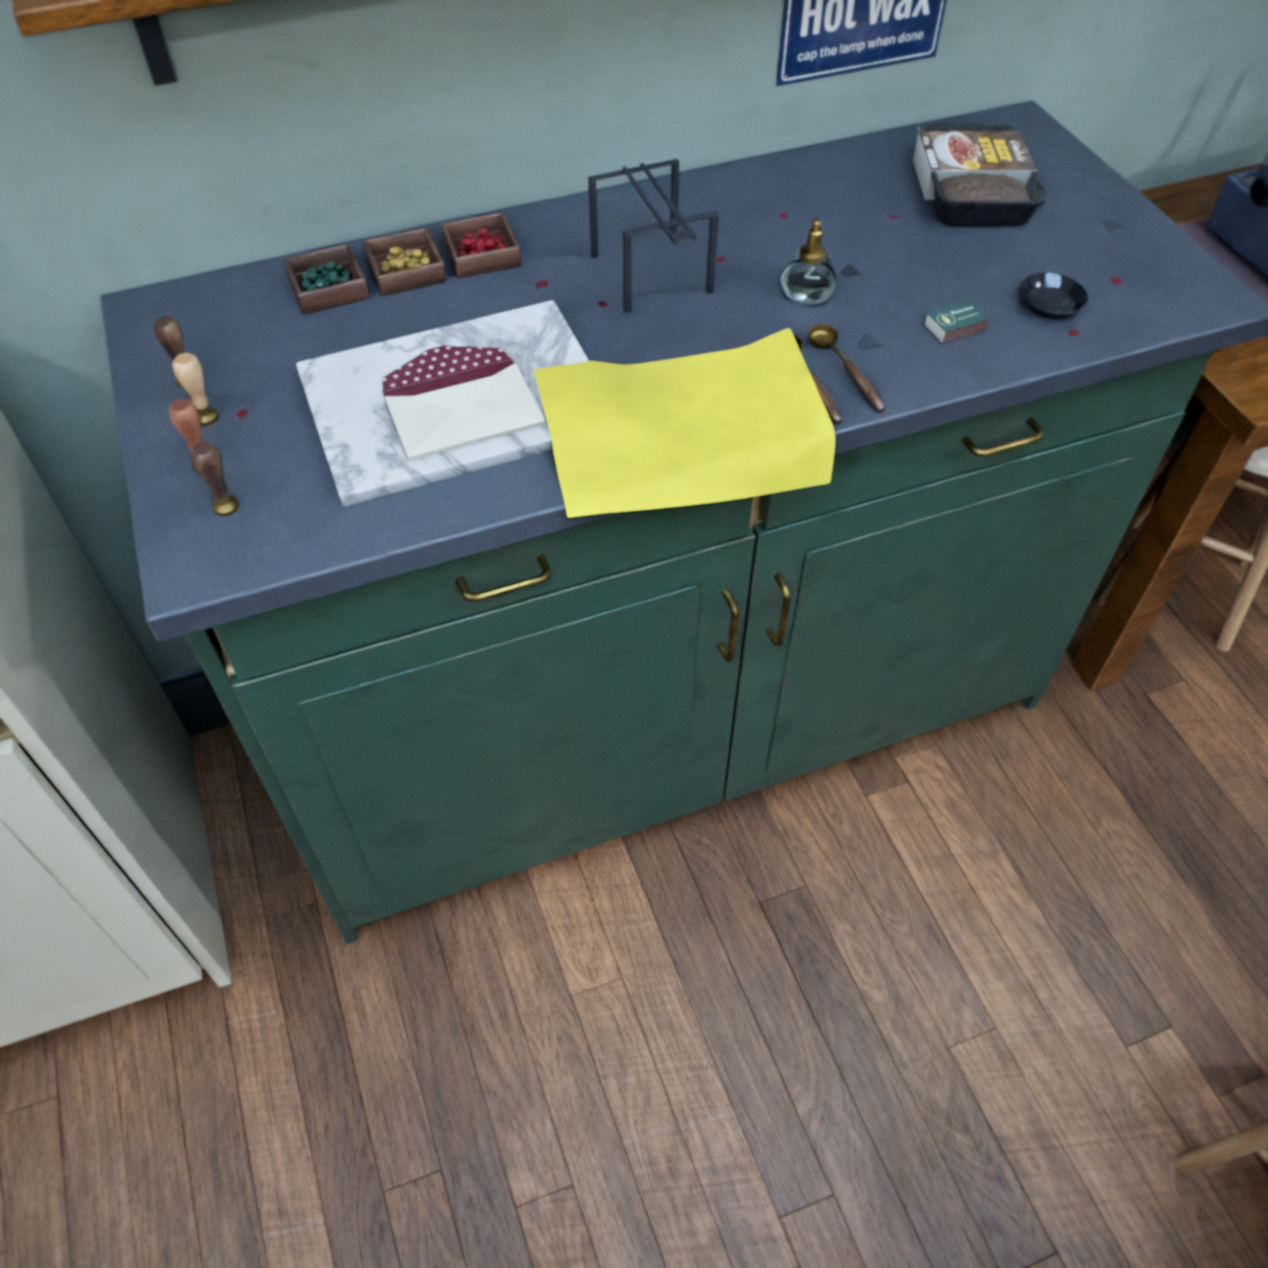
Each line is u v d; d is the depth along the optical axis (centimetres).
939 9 148.5
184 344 129.0
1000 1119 163.5
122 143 124.9
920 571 152.7
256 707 124.7
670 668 148.5
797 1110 164.4
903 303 133.7
